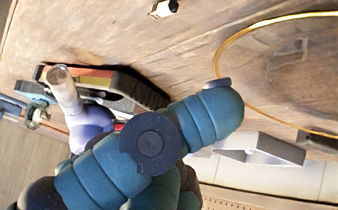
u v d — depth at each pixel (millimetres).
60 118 1371
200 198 137
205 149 570
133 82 497
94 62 523
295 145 685
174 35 358
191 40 361
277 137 659
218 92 98
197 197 134
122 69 521
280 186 853
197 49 377
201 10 294
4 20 2303
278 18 227
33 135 2365
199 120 94
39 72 588
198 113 95
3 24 2298
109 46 440
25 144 2330
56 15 386
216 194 1015
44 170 2383
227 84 100
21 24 444
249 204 887
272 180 884
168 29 348
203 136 96
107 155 91
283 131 603
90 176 89
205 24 317
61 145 2462
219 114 95
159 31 359
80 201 88
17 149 2298
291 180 829
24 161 2316
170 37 365
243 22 294
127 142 91
